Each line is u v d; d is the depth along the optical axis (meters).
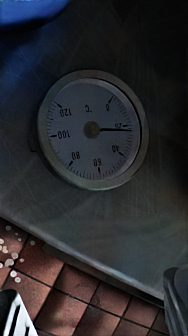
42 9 0.148
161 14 0.222
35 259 1.062
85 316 1.120
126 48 0.205
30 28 0.167
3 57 0.169
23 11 0.143
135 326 1.207
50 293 1.074
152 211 0.202
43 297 1.060
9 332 0.053
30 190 0.170
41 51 0.179
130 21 0.209
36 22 0.162
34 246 1.065
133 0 0.212
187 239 0.213
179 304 0.051
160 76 0.215
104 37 0.198
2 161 0.164
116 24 0.203
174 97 0.219
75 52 0.188
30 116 0.173
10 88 0.169
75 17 0.190
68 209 0.178
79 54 0.189
